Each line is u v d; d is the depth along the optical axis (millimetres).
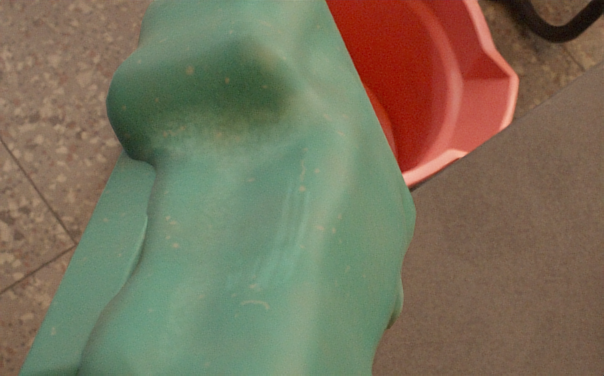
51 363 80
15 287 1321
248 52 94
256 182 91
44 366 80
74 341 82
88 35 1445
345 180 91
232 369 75
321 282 83
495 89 1244
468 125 1248
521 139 509
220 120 95
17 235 1342
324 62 101
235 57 94
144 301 82
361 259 91
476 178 499
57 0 1455
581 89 524
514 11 1563
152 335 79
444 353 470
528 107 1515
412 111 1397
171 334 79
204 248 88
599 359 480
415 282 478
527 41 1550
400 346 468
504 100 1227
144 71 97
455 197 494
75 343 81
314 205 88
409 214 113
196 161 94
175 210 90
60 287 88
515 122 513
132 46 1450
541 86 1529
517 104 1514
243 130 95
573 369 476
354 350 85
